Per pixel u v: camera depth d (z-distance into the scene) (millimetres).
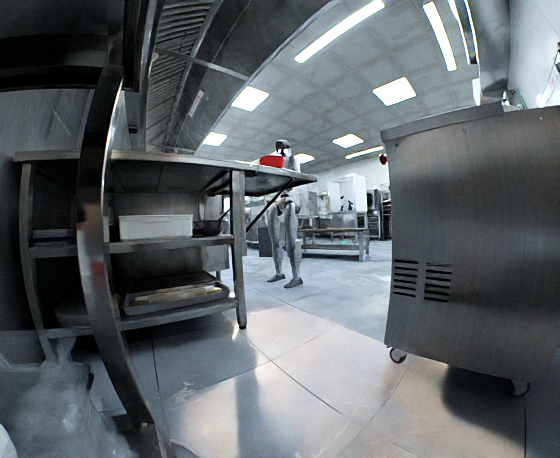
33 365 275
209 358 638
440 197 402
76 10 73
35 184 447
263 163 1035
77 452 71
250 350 707
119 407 318
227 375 550
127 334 716
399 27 1213
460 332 348
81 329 452
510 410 173
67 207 796
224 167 832
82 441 87
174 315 686
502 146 257
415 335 451
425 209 437
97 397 319
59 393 117
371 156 5631
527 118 189
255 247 4707
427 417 287
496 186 284
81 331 450
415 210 461
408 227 480
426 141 412
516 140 225
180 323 905
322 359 631
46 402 92
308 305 1164
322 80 2358
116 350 194
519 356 207
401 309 494
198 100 2014
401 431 274
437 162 397
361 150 5158
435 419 271
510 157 246
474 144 312
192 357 632
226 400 436
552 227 179
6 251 275
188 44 1172
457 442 182
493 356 263
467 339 329
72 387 157
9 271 281
